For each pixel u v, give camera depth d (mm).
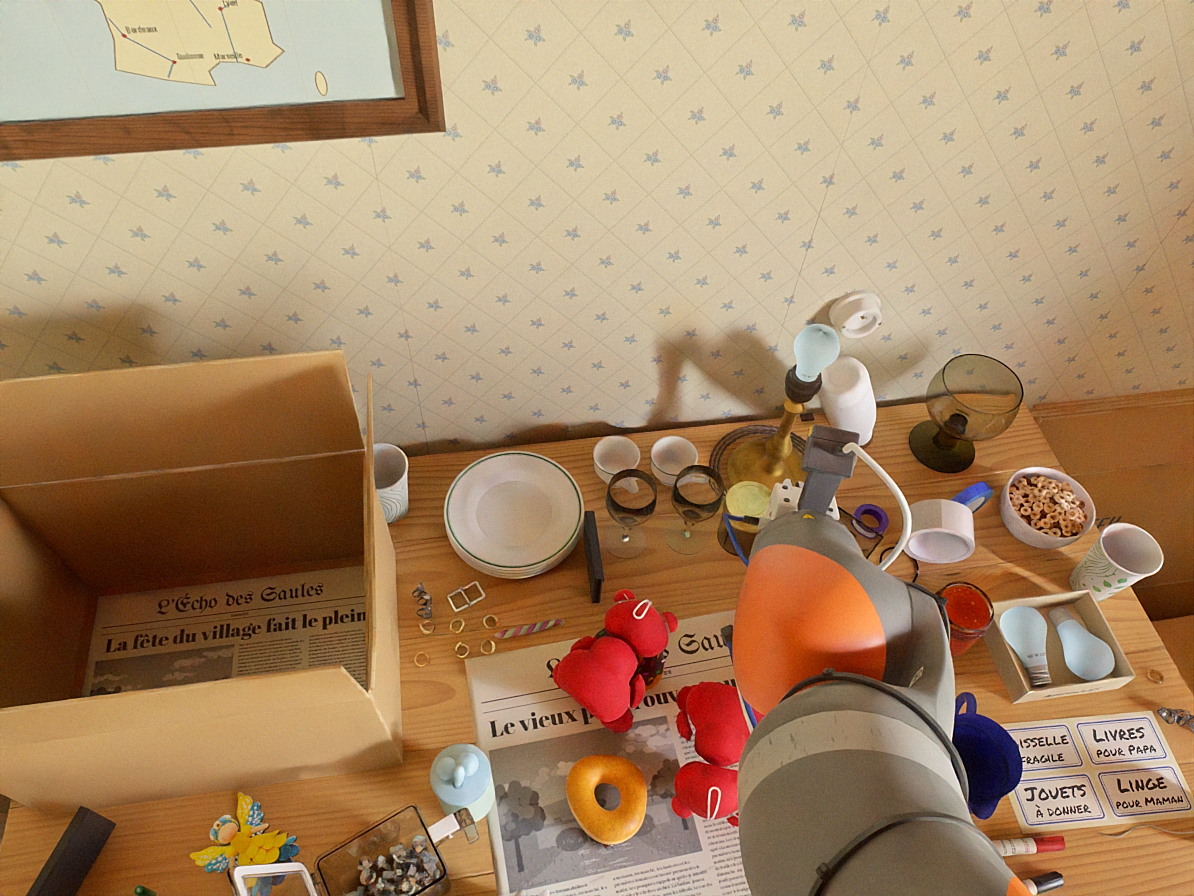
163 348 1099
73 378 896
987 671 1155
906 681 664
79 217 925
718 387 1339
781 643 639
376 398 1241
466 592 1203
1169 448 1608
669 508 1290
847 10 861
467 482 1257
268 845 1008
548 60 858
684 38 860
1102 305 1312
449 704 1112
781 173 1016
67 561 1124
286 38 795
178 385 922
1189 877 1015
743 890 995
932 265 1184
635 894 989
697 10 838
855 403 1148
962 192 1082
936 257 1172
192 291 1031
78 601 1151
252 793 1044
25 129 824
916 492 1317
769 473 1297
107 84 807
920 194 1075
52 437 946
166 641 1143
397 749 1029
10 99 806
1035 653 1129
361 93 853
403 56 817
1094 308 1315
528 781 1059
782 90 925
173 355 1112
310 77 831
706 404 1371
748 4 841
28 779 913
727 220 1063
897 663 659
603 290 1130
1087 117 1015
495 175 960
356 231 994
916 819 446
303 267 1026
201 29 777
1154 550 1151
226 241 979
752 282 1159
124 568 1158
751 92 921
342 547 1197
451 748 983
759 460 1311
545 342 1196
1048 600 1185
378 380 1210
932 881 414
